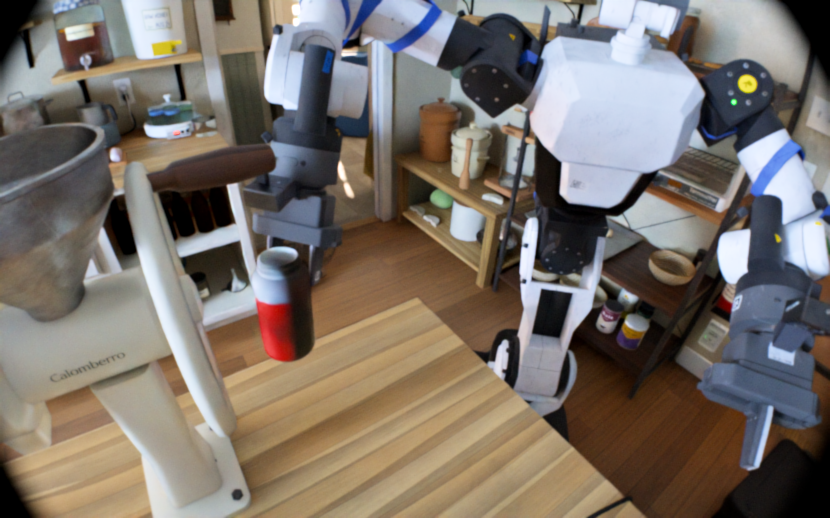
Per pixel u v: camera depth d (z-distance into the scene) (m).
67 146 0.299
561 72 0.603
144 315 0.315
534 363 0.969
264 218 0.508
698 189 1.232
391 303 2.153
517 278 2.144
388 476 0.519
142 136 1.636
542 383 0.978
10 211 0.194
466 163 2.126
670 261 1.621
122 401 0.343
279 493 0.492
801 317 0.292
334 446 0.551
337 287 2.250
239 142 3.696
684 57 0.606
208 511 0.453
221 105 1.890
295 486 0.501
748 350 0.354
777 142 0.567
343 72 0.464
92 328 0.295
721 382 0.350
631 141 0.625
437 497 0.498
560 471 0.528
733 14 1.224
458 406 0.612
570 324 0.913
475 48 0.640
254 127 3.706
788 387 0.325
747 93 0.572
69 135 0.294
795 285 0.357
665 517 1.259
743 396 0.346
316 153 0.471
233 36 3.200
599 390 1.720
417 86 2.484
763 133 0.576
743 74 0.573
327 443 0.554
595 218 0.823
